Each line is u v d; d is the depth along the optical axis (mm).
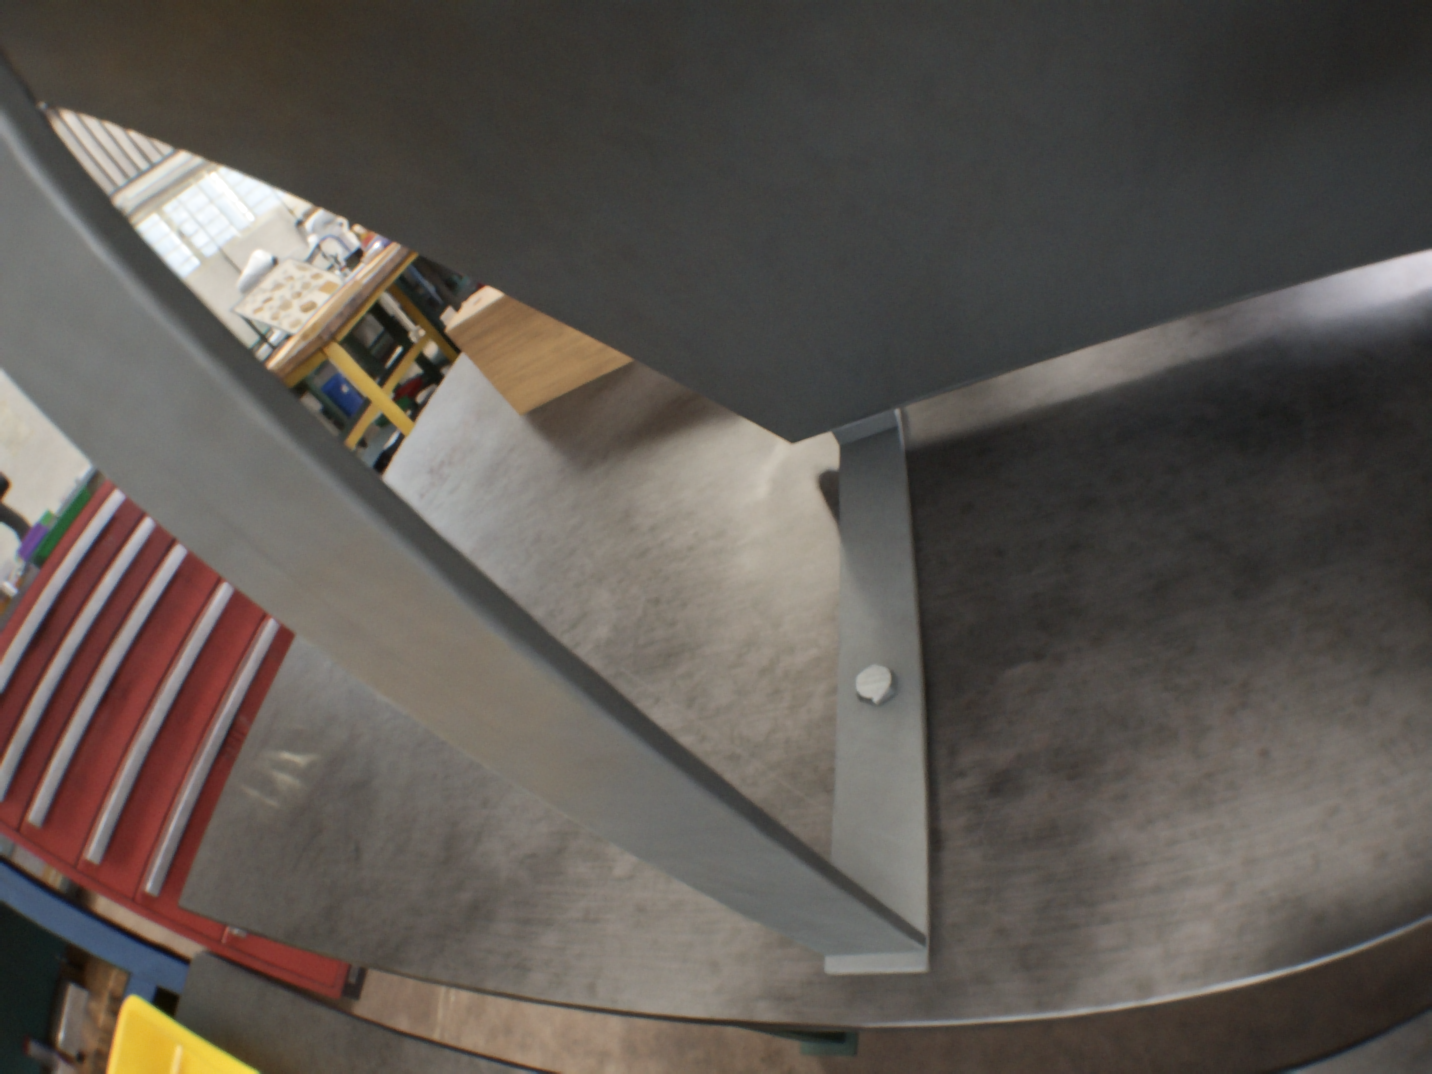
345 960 227
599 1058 960
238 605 1290
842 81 94
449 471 468
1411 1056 66
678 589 261
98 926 846
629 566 286
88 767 930
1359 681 115
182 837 1051
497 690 65
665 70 87
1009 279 164
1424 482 125
